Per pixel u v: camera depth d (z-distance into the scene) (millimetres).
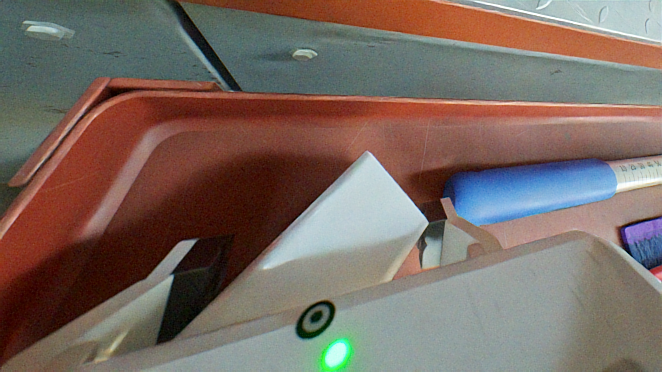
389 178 108
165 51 171
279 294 79
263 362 53
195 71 199
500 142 188
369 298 67
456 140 174
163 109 110
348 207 97
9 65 165
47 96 208
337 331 59
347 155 142
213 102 110
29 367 53
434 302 68
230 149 123
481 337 61
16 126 256
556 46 202
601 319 69
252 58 191
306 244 87
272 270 81
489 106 168
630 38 204
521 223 164
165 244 100
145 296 70
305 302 80
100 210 97
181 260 80
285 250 84
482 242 99
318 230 90
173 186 109
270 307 77
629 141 249
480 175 151
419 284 72
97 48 160
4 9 125
